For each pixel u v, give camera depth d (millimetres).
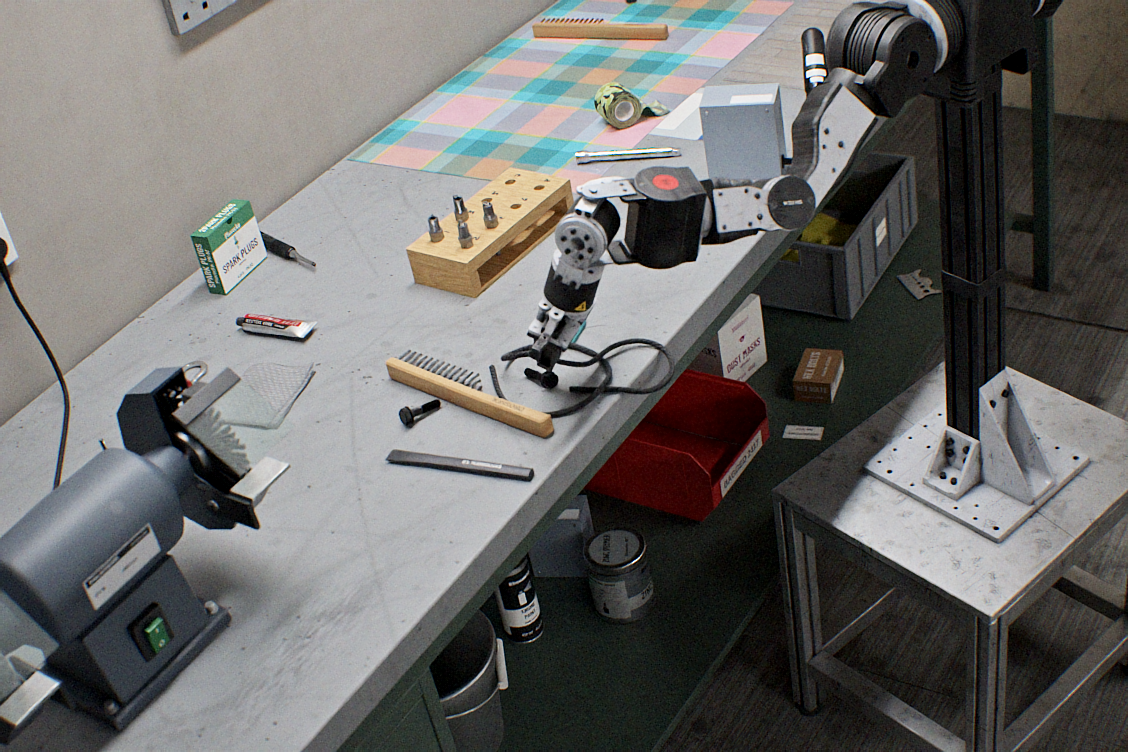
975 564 1937
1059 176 3627
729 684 2476
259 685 1378
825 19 2403
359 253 2027
